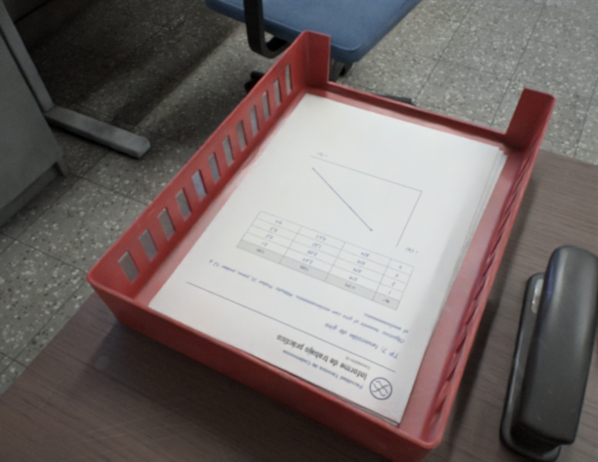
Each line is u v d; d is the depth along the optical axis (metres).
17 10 1.826
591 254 0.379
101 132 1.577
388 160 0.510
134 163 1.554
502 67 1.810
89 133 1.579
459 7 2.043
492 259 0.397
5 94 1.233
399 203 0.476
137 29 1.981
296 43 0.535
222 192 0.491
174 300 0.417
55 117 1.620
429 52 1.871
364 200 0.479
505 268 0.441
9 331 1.225
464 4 2.055
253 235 0.456
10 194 1.346
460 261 0.440
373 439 0.329
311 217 0.468
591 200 0.485
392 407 0.364
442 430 0.298
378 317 0.406
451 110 1.680
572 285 0.362
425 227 0.459
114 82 1.789
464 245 0.448
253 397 0.377
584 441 0.357
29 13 1.865
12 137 1.291
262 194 0.485
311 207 0.475
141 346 0.402
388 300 0.415
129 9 2.066
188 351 0.380
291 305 0.413
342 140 0.528
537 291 0.417
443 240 0.450
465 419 0.366
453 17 2.002
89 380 0.387
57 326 1.231
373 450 0.348
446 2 2.067
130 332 0.409
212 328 0.402
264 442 0.358
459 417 0.367
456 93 1.731
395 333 0.397
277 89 0.591
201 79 1.796
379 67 1.824
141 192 1.483
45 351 0.401
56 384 0.385
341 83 1.774
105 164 1.552
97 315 0.419
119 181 1.510
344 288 0.422
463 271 0.435
